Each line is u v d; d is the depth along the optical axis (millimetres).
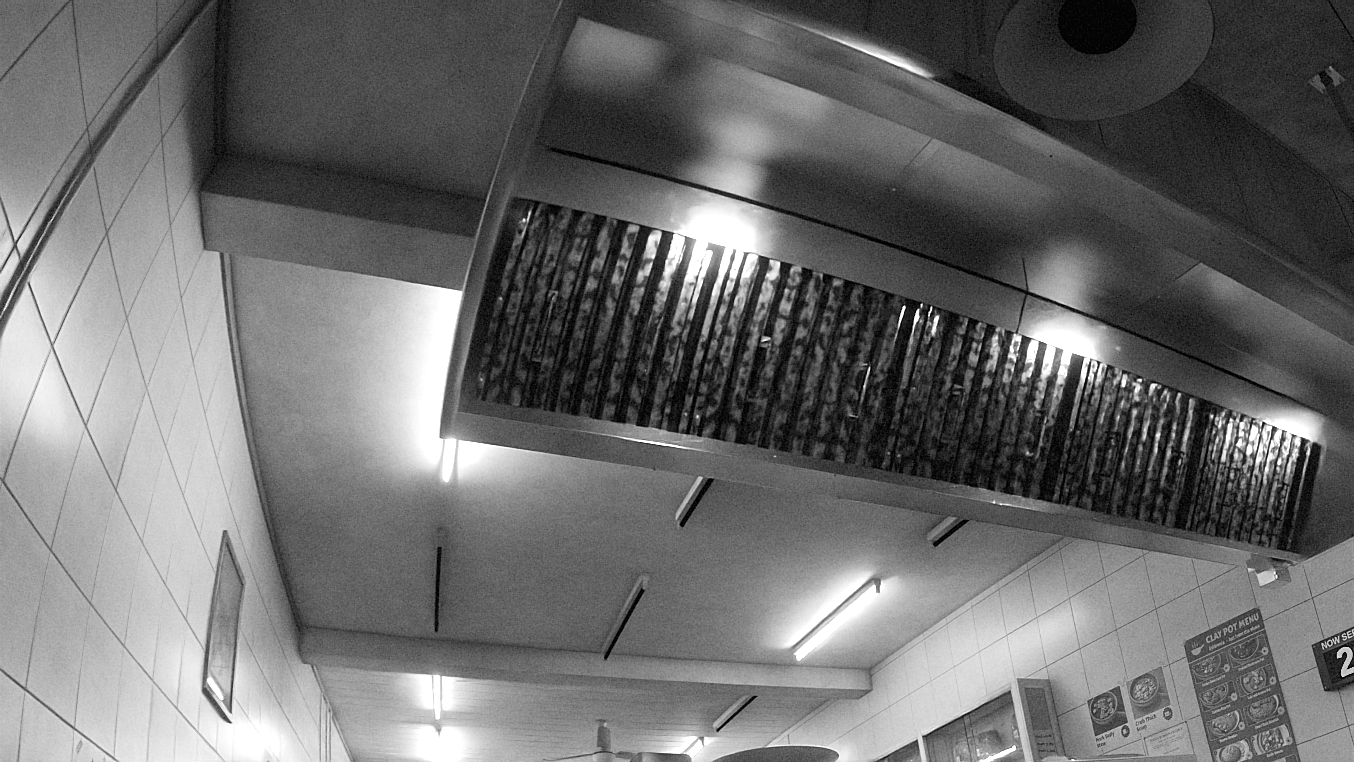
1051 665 5310
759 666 5817
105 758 567
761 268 1250
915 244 1444
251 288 1160
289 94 813
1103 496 1938
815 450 1392
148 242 537
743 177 1158
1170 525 2117
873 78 711
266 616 2067
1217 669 4565
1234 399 2189
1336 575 4197
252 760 1784
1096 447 1895
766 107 1082
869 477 1468
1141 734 4841
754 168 1182
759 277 1236
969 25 872
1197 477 2152
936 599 5665
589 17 474
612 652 4827
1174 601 4769
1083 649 5154
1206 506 2200
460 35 1088
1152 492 2050
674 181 1130
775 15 589
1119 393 1924
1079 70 864
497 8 1098
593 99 884
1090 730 5076
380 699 4030
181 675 1064
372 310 1629
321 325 1507
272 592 2158
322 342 1564
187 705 1105
